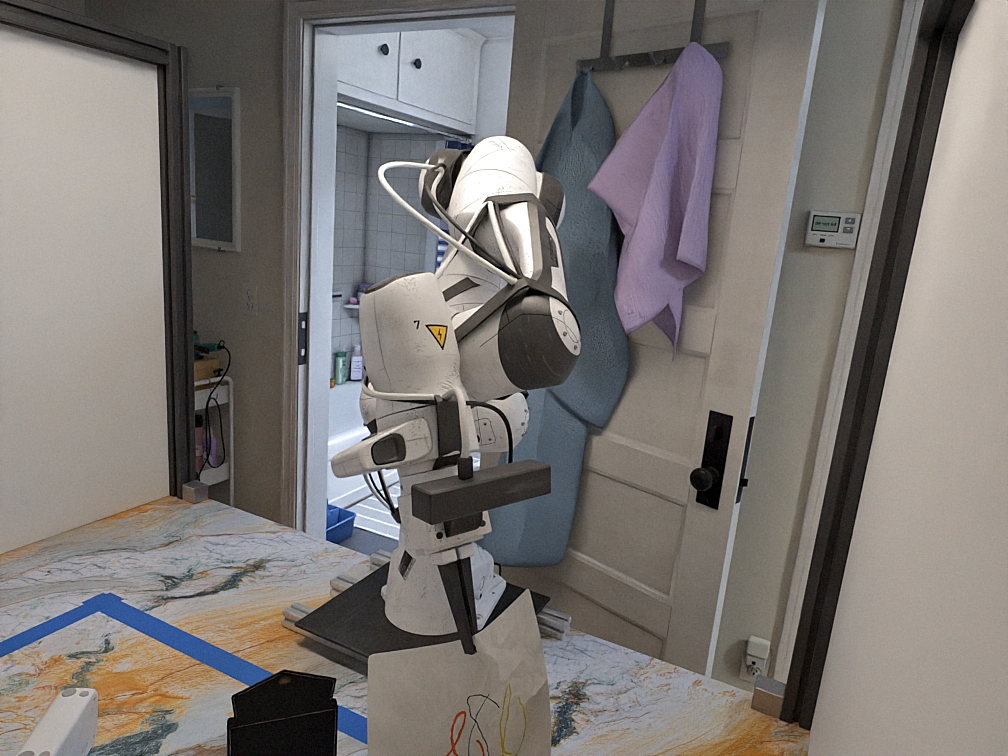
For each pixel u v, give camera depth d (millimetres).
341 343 4311
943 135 685
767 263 1386
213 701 894
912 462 445
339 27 2175
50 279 1195
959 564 261
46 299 1195
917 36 751
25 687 890
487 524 616
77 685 901
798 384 1669
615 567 1754
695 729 919
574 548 1846
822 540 885
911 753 280
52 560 1196
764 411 1716
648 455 1636
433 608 1014
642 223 1372
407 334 595
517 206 769
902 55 1452
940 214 570
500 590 1139
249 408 2581
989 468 244
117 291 1308
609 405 1687
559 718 917
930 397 422
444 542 586
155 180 1338
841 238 1552
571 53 1686
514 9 1876
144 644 995
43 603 1071
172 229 1352
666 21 1490
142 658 965
